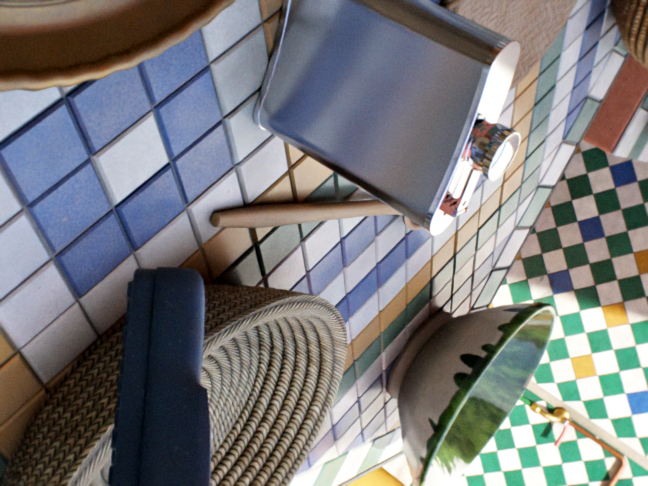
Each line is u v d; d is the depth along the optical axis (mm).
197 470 110
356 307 677
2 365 395
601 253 2765
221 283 501
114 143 374
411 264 720
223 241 482
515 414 2935
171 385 118
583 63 788
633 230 2711
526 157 805
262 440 589
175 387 118
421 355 798
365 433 864
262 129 452
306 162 504
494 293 965
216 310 437
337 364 548
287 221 499
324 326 510
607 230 2753
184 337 124
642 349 2710
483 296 933
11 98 319
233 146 442
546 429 2881
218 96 414
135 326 124
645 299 2700
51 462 398
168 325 124
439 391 747
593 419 2799
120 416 114
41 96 330
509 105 705
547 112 782
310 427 582
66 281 399
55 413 417
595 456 2799
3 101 317
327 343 528
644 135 1700
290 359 557
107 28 326
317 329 514
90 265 403
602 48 809
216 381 535
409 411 781
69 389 424
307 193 524
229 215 459
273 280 548
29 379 412
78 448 389
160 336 123
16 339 391
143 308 126
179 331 124
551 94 766
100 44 322
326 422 761
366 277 662
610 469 2776
